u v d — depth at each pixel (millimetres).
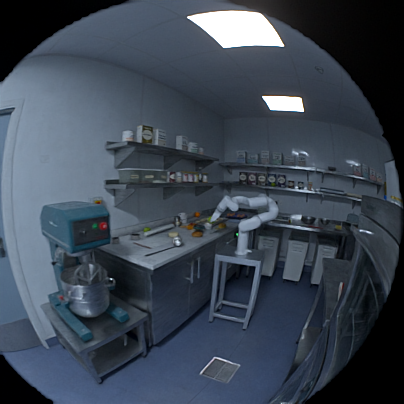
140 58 1416
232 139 3474
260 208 3385
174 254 1476
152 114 2039
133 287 1430
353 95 978
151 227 2241
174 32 981
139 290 1396
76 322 1065
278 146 3014
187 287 1723
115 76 1530
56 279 1299
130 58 1392
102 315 1285
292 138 2835
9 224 1023
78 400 711
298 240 2954
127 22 750
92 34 803
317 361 414
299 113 2447
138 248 1581
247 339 1634
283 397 589
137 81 1763
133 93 1765
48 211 1058
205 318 2040
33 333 1182
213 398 946
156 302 1394
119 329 1158
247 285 2745
